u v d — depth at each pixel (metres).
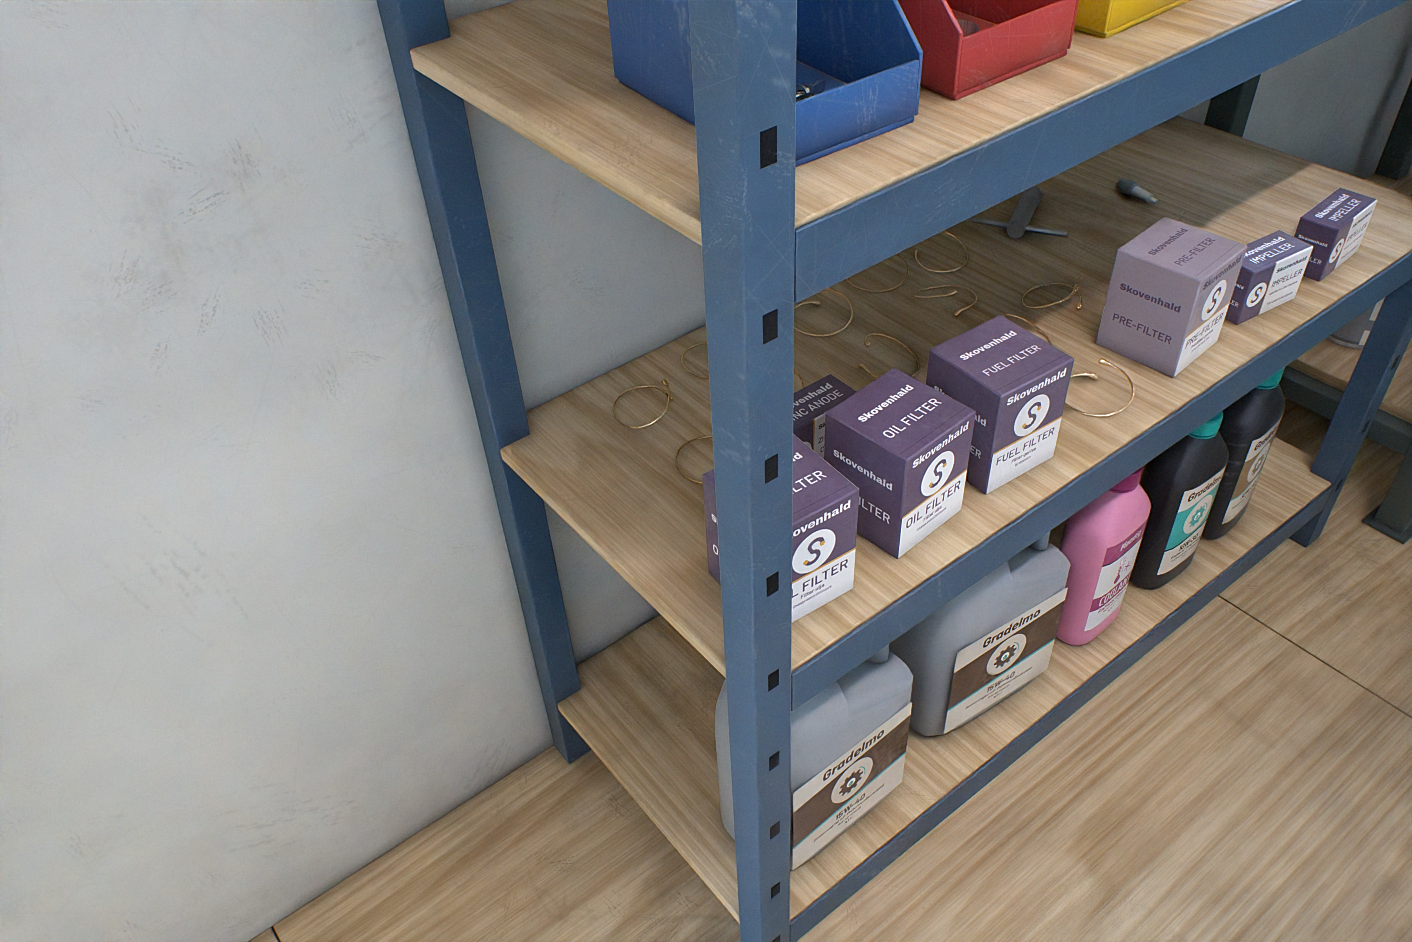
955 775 1.166
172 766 1.005
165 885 1.076
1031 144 0.646
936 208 0.621
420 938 1.187
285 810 1.126
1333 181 1.293
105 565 0.861
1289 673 1.389
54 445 0.789
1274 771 1.288
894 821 1.130
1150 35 0.719
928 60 0.659
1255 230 1.221
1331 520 1.582
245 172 0.773
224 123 0.748
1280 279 1.083
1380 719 1.334
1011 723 1.211
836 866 1.096
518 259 0.955
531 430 1.022
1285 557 1.534
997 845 1.235
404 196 0.858
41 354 0.751
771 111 0.507
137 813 1.008
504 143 0.888
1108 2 0.702
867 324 1.123
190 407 0.837
